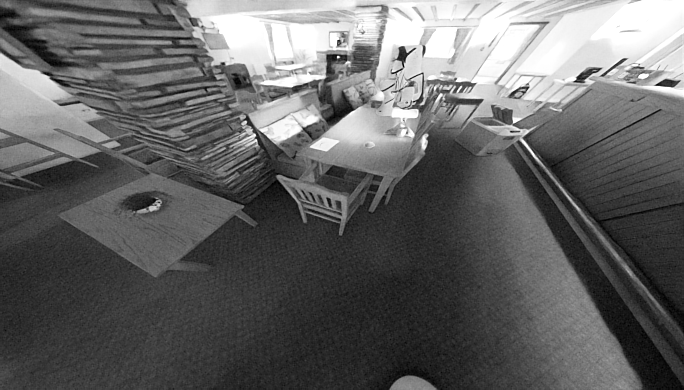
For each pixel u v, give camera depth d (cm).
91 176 188.1
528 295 102.0
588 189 148.1
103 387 73.6
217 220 100.5
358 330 88.9
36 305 96.2
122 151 127.1
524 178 191.5
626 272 96.5
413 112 122.5
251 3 305.4
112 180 183.1
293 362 79.8
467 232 135.8
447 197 166.8
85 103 84.1
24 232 132.7
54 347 83.1
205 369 77.9
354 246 125.7
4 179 175.2
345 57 760.5
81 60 55.3
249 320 91.7
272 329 88.9
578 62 380.2
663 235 101.9
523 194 170.8
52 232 133.0
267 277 108.6
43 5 46.5
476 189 176.2
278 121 141.2
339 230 124.5
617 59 358.1
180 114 83.0
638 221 113.5
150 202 101.5
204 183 150.5
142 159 147.0
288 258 118.2
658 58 328.8
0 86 159.4
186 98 83.8
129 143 249.8
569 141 183.9
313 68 513.6
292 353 82.1
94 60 56.9
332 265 114.7
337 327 89.7
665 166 112.8
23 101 171.5
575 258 119.9
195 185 177.7
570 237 133.0
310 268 113.1
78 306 96.0
